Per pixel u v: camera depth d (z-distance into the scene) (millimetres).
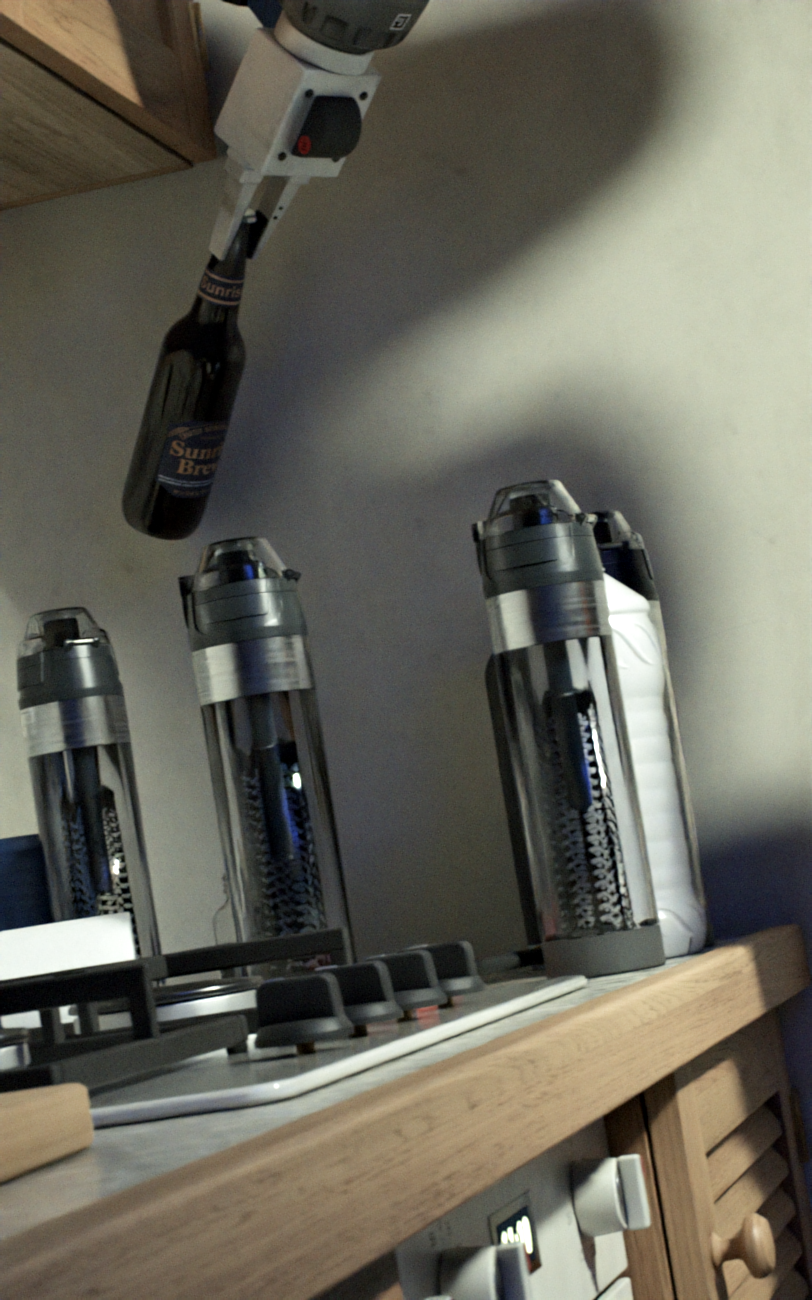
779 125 2050
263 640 1724
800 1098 2019
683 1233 1558
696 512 2053
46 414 2174
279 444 2129
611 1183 1449
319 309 2126
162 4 2079
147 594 2150
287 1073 1048
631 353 2069
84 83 1895
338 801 2108
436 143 2110
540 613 1679
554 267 2085
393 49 2120
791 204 2045
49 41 1805
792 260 2044
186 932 2132
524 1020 1304
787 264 2044
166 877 2137
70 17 1854
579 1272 1440
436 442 2101
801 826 2027
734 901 2036
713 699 2045
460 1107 990
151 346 2156
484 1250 1185
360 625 2109
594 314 2076
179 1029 1206
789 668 2033
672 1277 1567
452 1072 999
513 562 1686
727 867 2038
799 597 2033
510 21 2100
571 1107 1166
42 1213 724
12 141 1995
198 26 2138
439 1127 958
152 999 1160
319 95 1926
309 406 2125
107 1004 1433
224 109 1959
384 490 2109
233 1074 1100
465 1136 990
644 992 1380
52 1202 751
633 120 2075
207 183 2151
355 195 2123
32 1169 862
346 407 2118
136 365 2159
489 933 2077
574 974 1669
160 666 2145
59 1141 887
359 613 2110
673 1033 1430
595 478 2072
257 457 2133
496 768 2081
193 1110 1007
